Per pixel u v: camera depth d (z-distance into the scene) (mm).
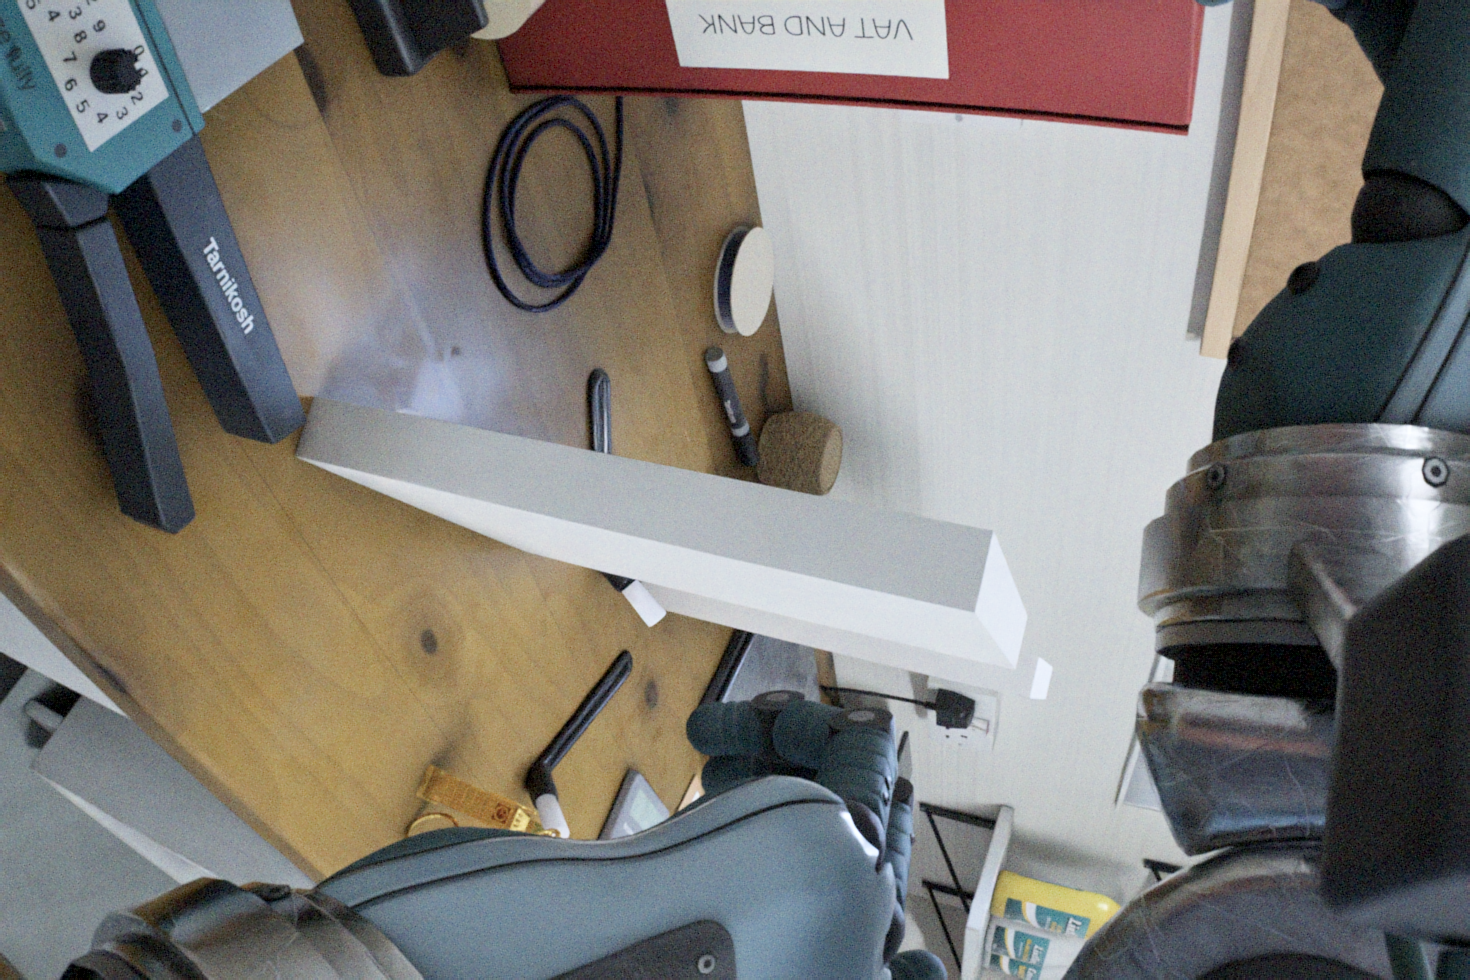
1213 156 703
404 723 562
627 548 443
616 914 135
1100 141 731
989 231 827
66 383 340
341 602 499
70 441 345
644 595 738
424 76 482
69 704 1304
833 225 884
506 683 653
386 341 497
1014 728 1370
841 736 195
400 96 470
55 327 332
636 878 140
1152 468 943
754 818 153
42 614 352
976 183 799
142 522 363
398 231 489
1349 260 139
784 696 220
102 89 285
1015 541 1093
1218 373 837
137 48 295
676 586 587
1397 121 135
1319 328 140
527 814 570
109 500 366
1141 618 1105
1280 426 142
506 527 507
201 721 425
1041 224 803
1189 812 127
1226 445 146
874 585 359
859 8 437
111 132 294
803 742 207
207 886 114
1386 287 133
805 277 938
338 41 427
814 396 1048
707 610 785
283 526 454
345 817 525
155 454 345
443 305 532
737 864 147
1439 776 59
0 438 319
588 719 757
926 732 1465
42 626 368
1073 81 425
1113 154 734
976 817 1611
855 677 1425
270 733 466
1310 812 118
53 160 279
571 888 135
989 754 1446
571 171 616
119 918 110
